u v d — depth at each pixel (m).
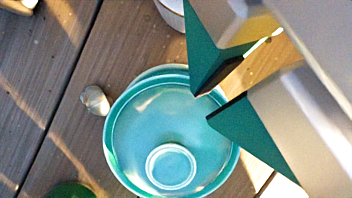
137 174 0.101
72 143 0.181
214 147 0.098
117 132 0.103
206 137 0.096
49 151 0.182
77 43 0.160
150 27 0.158
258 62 0.166
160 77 0.102
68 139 0.180
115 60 0.164
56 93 0.169
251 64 0.166
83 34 0.159
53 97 0.170
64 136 0.179
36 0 0.145
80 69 0.165
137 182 0.105
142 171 0.099
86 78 0.167
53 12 0.155
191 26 0.051
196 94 0.072
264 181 0.194
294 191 0.196
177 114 0.093
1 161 0.184
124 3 0.154
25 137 0.178
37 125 0.176
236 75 0.168
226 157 0.107
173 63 0.155
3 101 0.171
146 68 0.166
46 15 0.155
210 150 0.097
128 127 0.097
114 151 0.108
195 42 0.053
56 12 0.155
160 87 0.102
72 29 0.158
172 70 0.157
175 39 0.161
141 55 0.163
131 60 0.164
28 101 0.171
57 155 0.183
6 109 0.172
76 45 0.160
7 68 0.164
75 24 0.157
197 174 0.100
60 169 0.187
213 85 0.066
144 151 0.096
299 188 0.196
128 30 0.158
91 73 0.166
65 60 0.163
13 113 0.173
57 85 0.168
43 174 0.188
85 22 0.156
